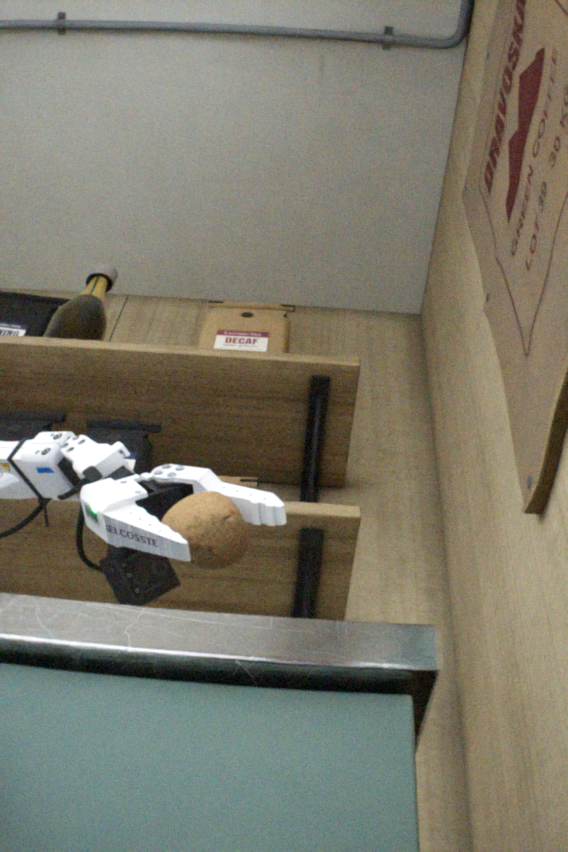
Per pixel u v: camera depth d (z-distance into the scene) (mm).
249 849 390
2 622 469
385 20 1617
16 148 1761
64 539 1137
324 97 1712
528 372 965
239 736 444
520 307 1021
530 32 1059
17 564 1168
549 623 828
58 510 1106
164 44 1639
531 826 784
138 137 1756
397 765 438
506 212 1121
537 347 928
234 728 448
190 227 1881
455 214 1626
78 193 1828
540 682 830
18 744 423
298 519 1113
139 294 1977
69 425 1444
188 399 1413
